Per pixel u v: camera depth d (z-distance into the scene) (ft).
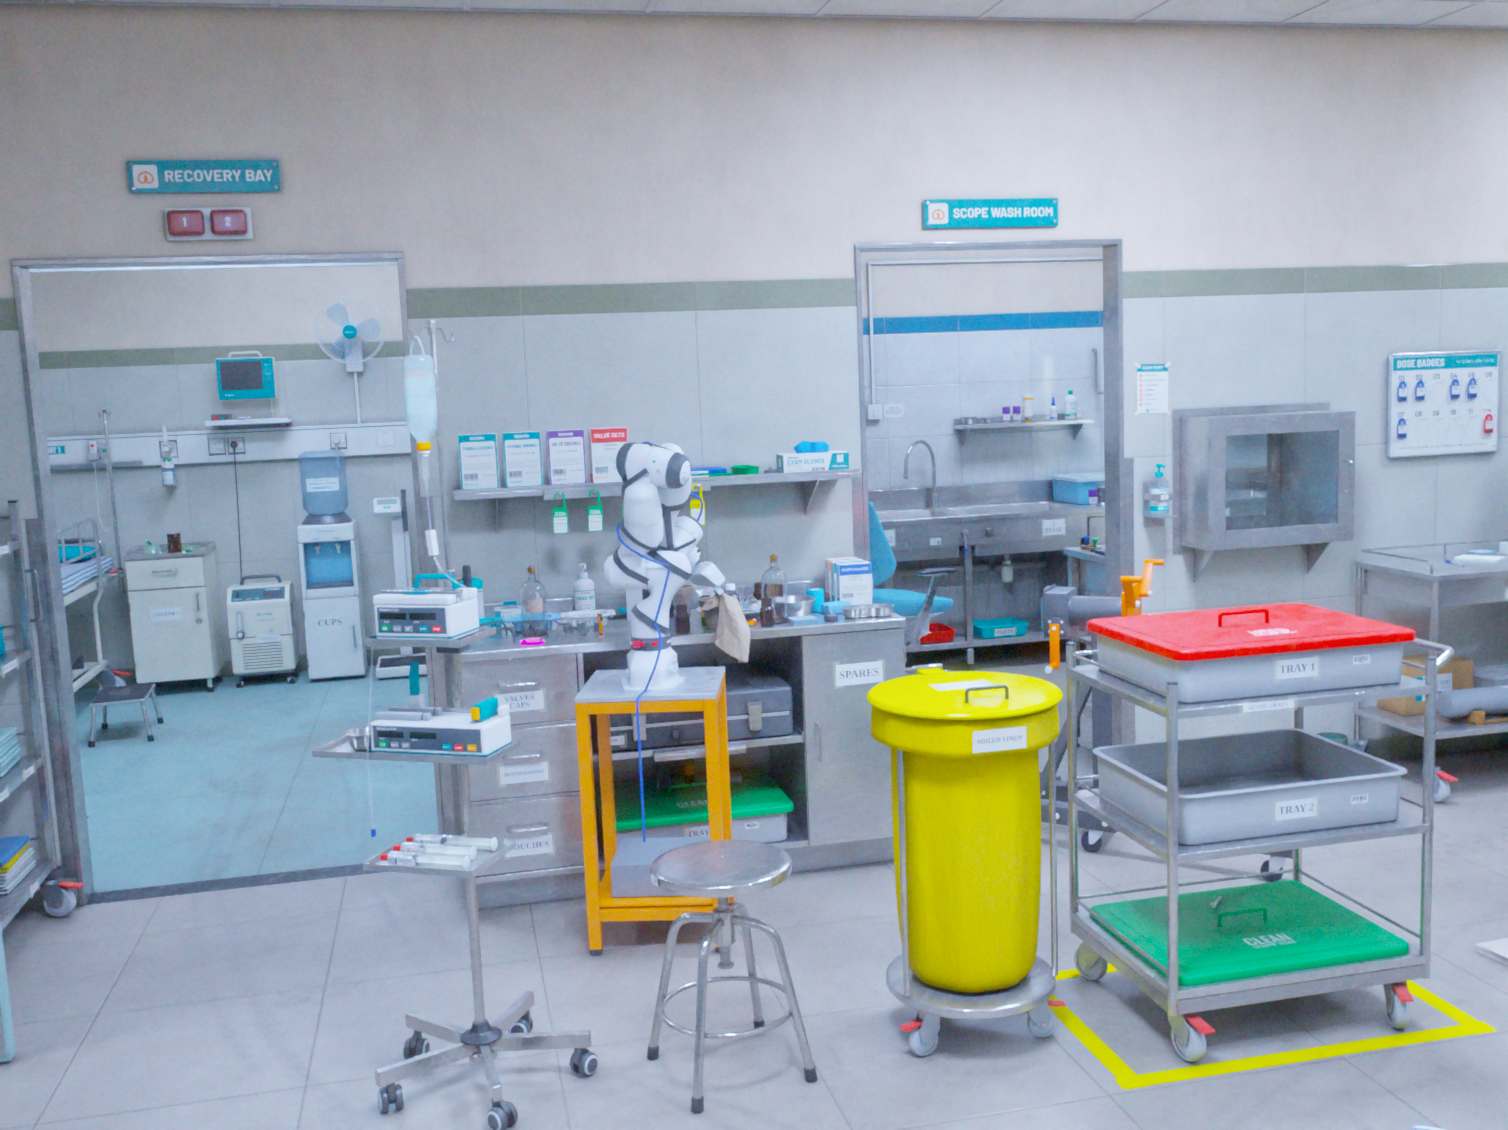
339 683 27.033
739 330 16.233
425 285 15.425
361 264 20.947
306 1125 10.470
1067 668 12.108
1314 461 18.174
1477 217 18.218
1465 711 17.257
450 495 15.728
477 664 14.322
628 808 15.331
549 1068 11.203
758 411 16.394
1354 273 17.898
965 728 10.476
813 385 16.503
